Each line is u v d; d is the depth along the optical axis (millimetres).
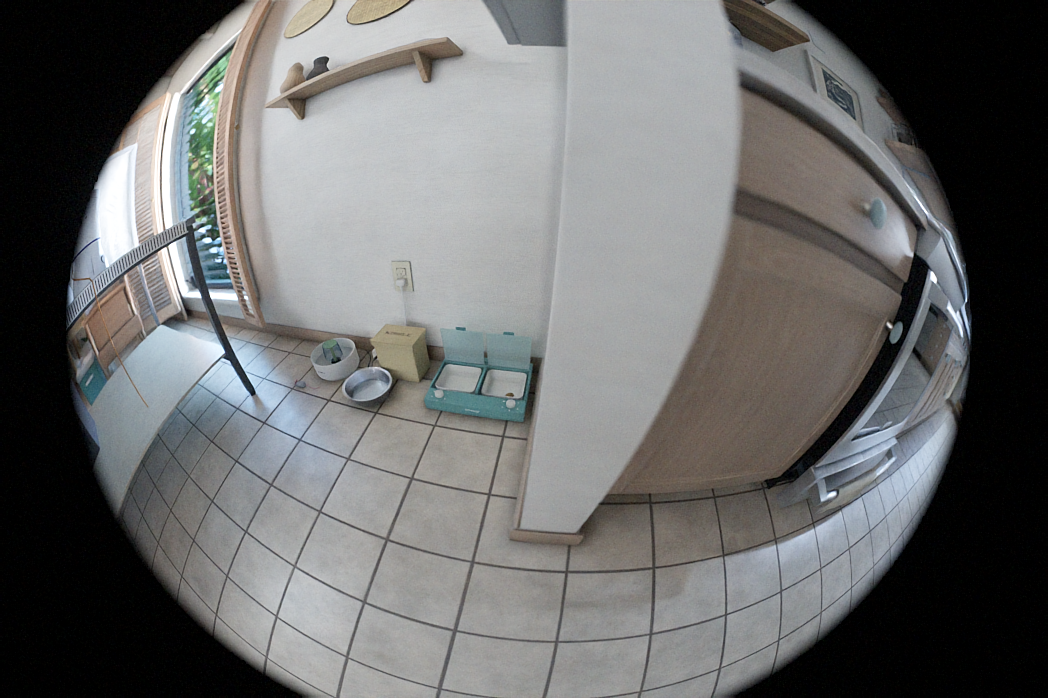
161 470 341
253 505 458
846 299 227
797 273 234
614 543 521
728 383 347
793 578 252
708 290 191
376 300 1014
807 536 355
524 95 578
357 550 456
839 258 204
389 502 596
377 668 163
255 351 1066
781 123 143
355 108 606
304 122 619
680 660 171
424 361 1021
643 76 113
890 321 204
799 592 191
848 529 269
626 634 290
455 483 673
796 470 503
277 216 845
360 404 860
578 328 226
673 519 558
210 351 690
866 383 292
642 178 156
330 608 285
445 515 587
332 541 458
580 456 324
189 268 1178
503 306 961
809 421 376
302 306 1087
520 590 422
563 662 238
